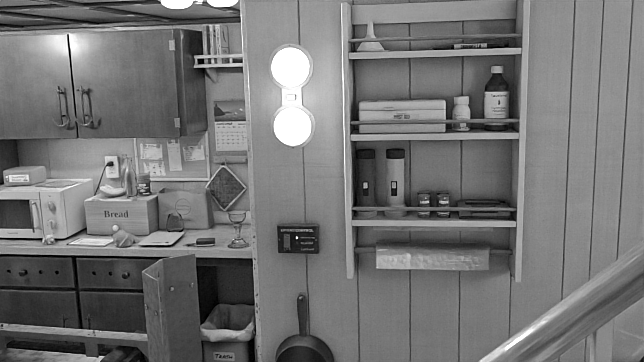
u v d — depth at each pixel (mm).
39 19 2833
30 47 3113
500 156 1735
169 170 3482
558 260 1765
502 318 1818
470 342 1845
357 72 1748
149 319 1933
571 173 1716
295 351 1865
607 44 1644
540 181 1732
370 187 1731
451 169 1760
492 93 1633
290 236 1840
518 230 1650
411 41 1712
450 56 1705
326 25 1736
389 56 1617
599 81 1665
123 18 3108
